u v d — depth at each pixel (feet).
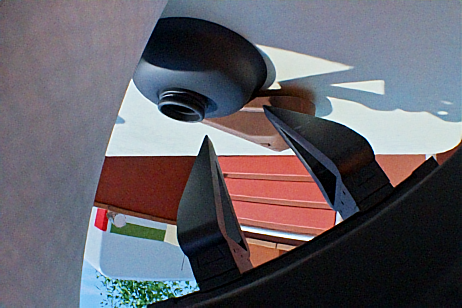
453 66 0.320
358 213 0.323
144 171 4.790
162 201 5.137
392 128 0.637
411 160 3.380
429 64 0.352
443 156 3.029
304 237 2.282
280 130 0.516
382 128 0.656
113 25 0.210
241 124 0.640
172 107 0.572
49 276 0.166
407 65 0.384
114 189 4.256
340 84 0.522
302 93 0.601
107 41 0.209
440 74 0.360
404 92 0.466
